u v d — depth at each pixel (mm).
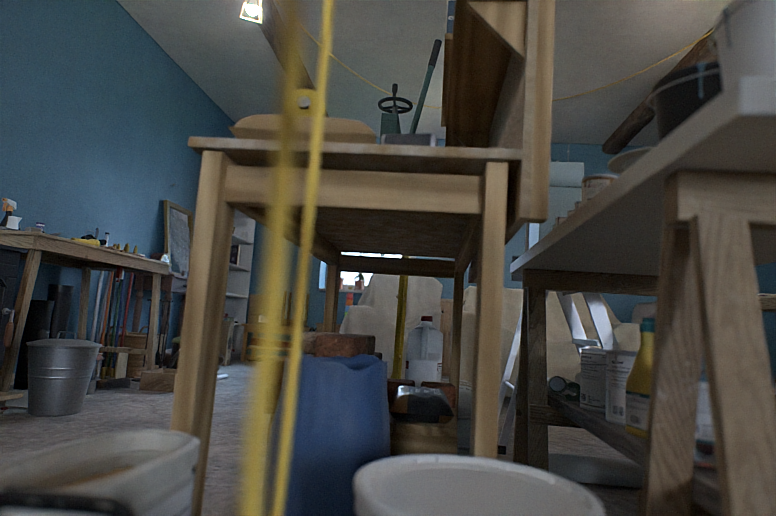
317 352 1330
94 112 3688
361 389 1032
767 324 5638
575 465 1761
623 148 5812
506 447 2245
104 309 3658
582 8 3578
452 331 2073
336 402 1017
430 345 1911
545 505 632
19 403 2523
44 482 672
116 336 3598
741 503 569
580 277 1858
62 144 3399
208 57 4598
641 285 1839
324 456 990
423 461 792
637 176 802
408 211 960
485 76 1239
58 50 3329
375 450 1028
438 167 981
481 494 656
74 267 3459
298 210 1452
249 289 6120
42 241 2419
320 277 6106
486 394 873
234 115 5877
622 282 1845
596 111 5162
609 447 2403
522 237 5957
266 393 217
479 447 863
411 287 4300
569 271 1864
